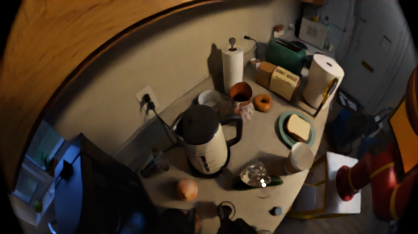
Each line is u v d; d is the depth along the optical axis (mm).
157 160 493
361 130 622
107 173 270
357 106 1360
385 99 683
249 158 459
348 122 842
